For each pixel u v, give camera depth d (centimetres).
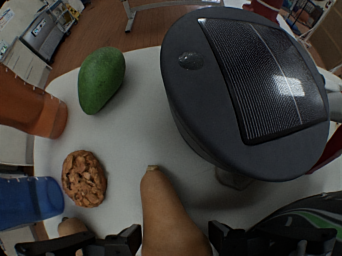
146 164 13.6
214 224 8.3
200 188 12.7
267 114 5.3
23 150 75.0
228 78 5.8
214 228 7.9
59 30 113.1
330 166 10.8
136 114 14.9
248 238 5.0
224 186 12.5
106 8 149.1
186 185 12.9
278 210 10.5
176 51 6.3
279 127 5.1
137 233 8.0
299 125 5.0
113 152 14.1
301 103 5.3
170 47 6.4
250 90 5.6
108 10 144.8
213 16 7.2
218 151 5.1
